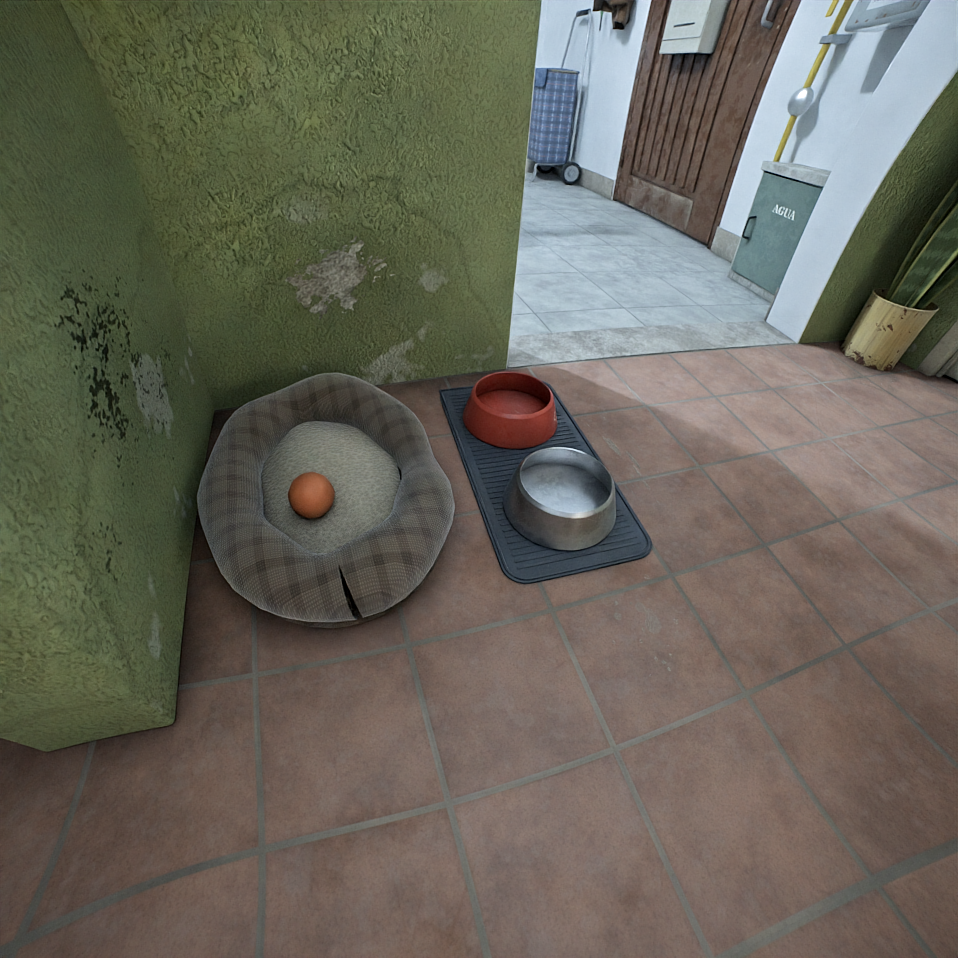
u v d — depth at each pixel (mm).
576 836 437
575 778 481
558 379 1068
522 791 470
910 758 492
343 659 576
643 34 2026
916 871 421
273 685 543
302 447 773
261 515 636
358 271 842
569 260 1684
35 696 380
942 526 775
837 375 1186
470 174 776
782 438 953
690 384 1088
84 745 468
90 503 414
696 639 610
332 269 825
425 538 607
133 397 547
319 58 599
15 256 351
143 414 573
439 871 410
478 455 863
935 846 436
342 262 822
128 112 577
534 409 957
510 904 392
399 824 441
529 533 719
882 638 606
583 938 375
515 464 849
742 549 727
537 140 2686
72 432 400
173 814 428
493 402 969
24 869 396
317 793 457
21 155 381
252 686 540
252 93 603
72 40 507
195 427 791
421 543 598
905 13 1064
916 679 561
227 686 536
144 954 360
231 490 638
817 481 855
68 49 494
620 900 396
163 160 624
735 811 451
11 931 372
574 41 2548
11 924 375
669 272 1676
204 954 360
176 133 607
